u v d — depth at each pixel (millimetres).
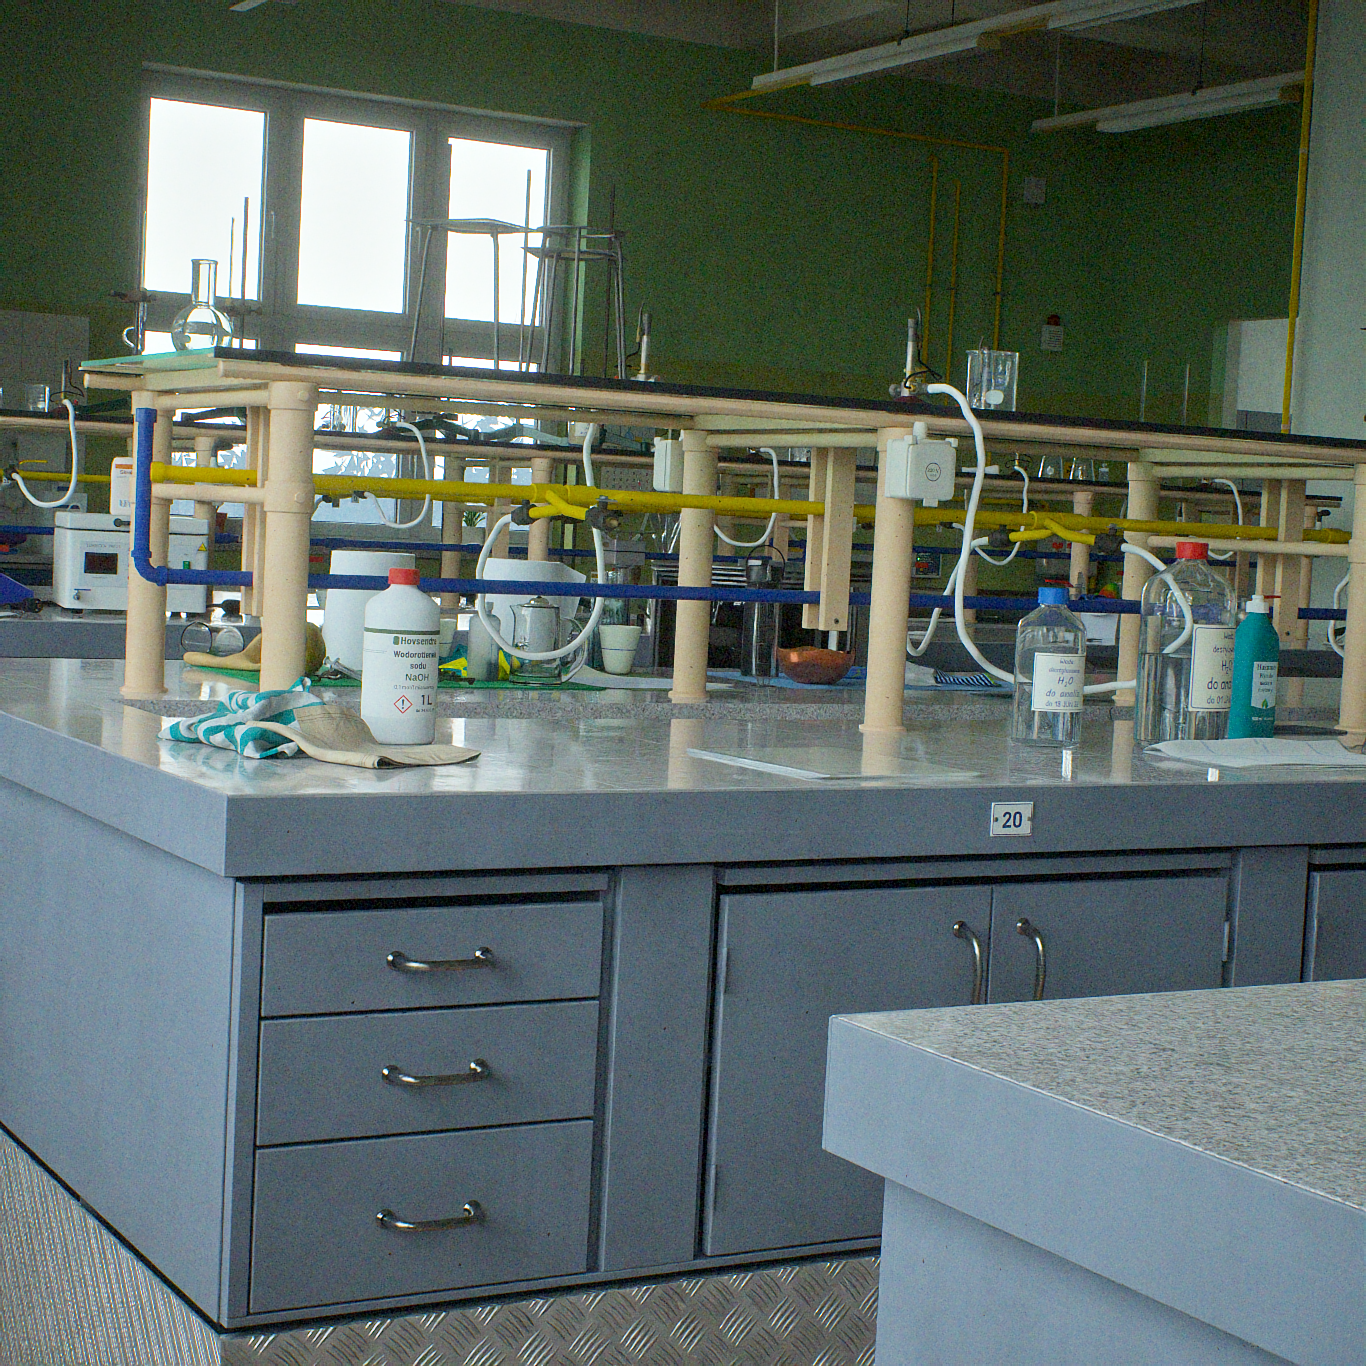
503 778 2669
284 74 11395
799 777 2836
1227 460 4299
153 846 2680
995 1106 1321
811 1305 2829
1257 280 12927
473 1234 2602
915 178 13192
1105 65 13765
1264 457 4219
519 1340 2641
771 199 12756
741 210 12672
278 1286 2496
